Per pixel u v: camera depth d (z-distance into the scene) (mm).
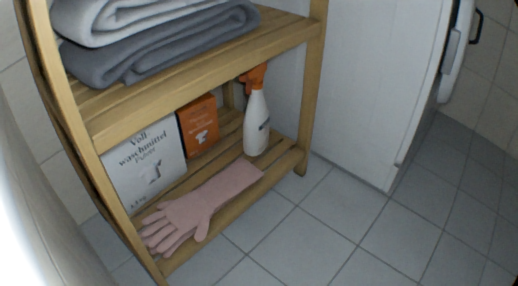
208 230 635
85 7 308
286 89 888
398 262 663
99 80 357
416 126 643
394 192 833
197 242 613
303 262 686
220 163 785
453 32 503
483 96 935
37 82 455
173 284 644
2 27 384
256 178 718
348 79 719
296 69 822
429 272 626
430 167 901
